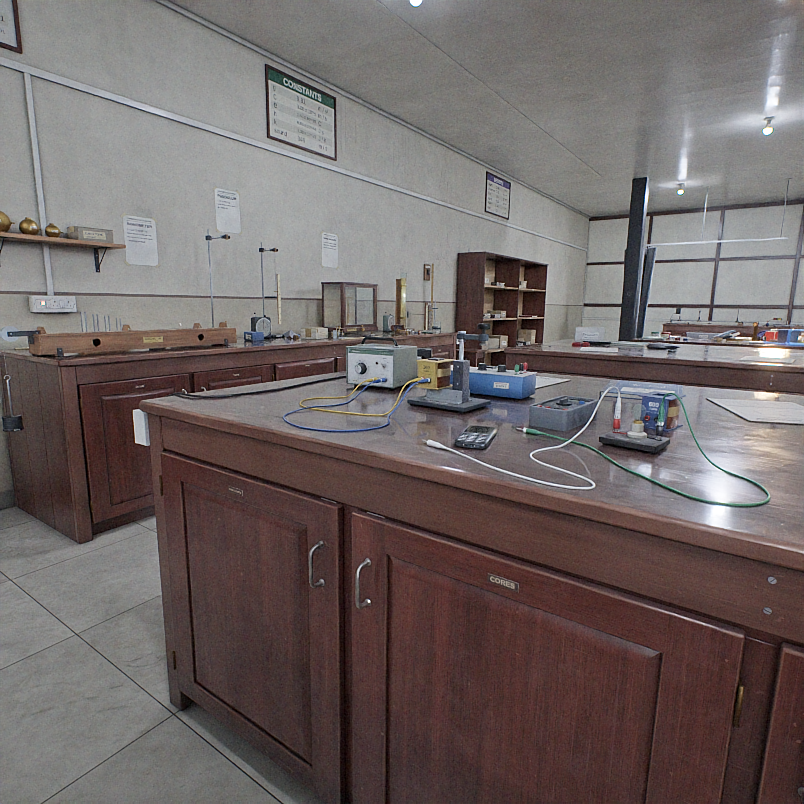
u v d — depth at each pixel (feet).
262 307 13.544
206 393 4.691
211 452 3.903
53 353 7.894
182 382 9.065
